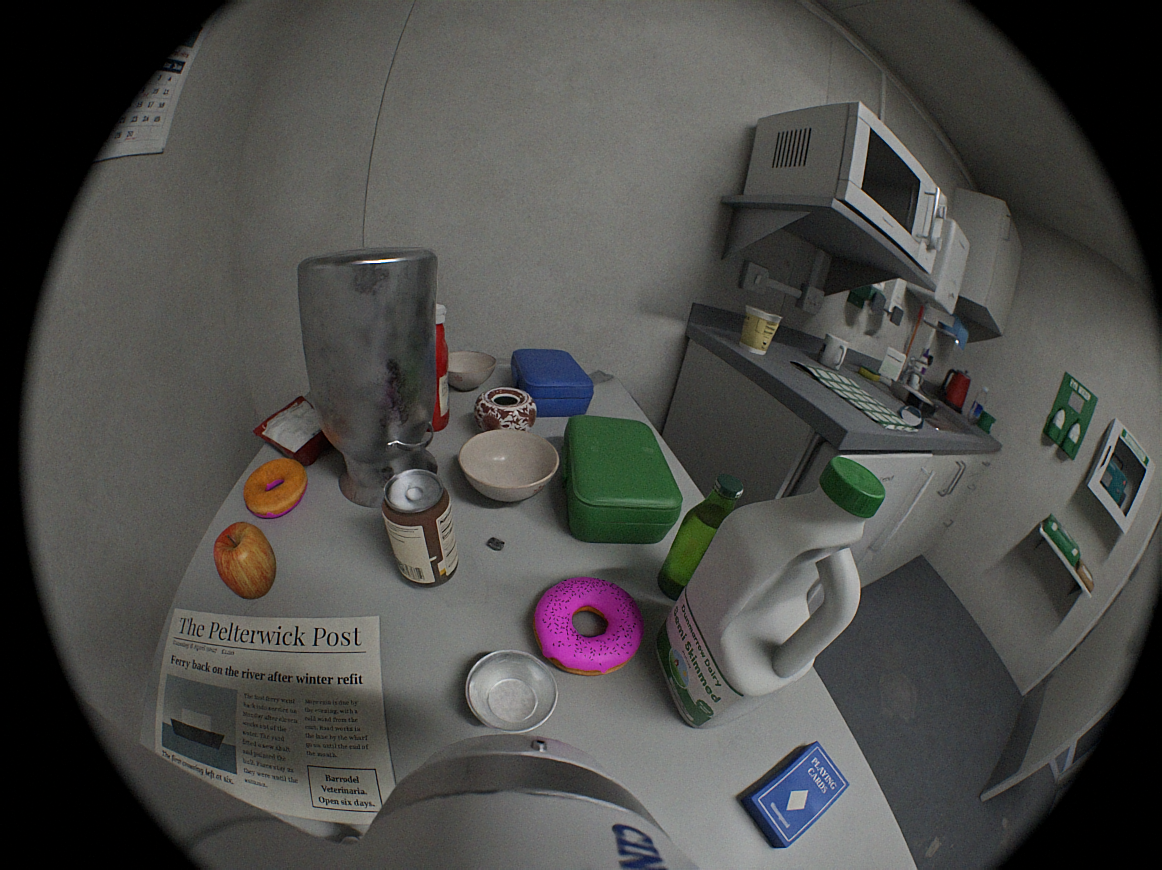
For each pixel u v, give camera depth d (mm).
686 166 697
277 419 437
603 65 500
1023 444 944
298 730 151
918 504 891
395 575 322
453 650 272
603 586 329
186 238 280
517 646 291
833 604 162
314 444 422
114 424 180
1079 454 546
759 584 184
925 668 916
